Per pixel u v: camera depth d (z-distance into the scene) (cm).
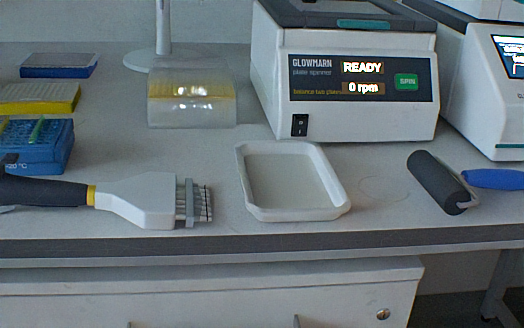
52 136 60.4
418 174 60.6
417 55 69.3
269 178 60.1
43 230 49.2
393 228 53.2
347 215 55.0
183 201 53.4
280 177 60.5
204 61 101.3
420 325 163.9
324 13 68.4
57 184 50.7
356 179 62.4
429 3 85.3
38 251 48.6
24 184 49.8
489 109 67.1
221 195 57.3
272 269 58.7
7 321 56.1
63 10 109.3
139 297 56.9
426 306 165.5
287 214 51.3
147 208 49.7
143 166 62.2
